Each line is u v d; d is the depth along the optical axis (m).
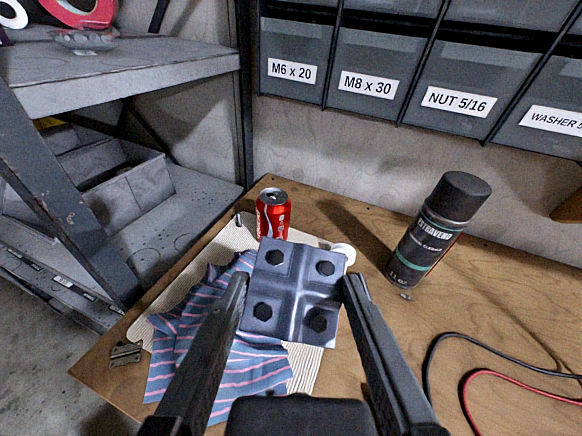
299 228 0.515
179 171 0.765
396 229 0.542
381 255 0.478
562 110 0.297
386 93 0.359
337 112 0.505
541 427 0.289
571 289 0.457
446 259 0.486
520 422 0.291
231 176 0.751
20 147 0.215
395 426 0.077
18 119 0.208
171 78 0.338
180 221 0.595
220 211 0.637
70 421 0.895
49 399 0.936
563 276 0.480
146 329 0.329
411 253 0.371
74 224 0.279
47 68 0.245
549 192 0.444
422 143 0.478
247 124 0.566
